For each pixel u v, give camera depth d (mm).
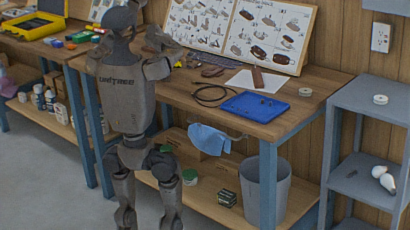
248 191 2191
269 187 1919
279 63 2234
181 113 3147
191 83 2184
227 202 2399
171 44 1930
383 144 2217
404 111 1806
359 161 2240
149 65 1763
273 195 1962
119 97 1825
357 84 2035
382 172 2082
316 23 2212
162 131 3166
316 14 2193
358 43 2106
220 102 2003
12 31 2981
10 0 3887
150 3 2933
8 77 4105
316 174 2572
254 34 2329
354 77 2151
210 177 2655
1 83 3851
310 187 2520
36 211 2851
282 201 2214
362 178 2123
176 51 1886
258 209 2212
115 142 3078
